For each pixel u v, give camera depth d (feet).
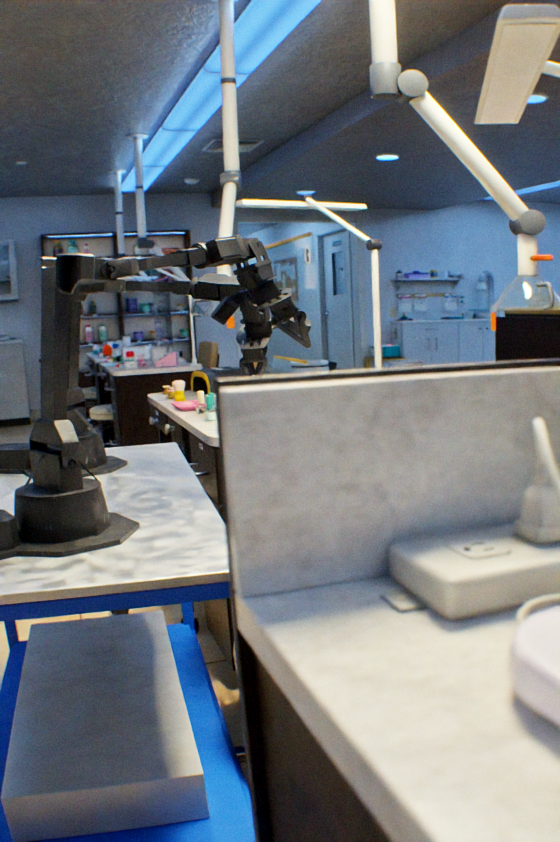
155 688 4.659
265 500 1.497
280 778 1.550
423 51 10.902
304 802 1.393
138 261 3.678
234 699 6.388
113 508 4.128
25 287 23.353
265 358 4.906
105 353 17.926
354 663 1.221
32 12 8.464
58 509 3.399
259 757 1.676
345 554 1.579
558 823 0.788
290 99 13.551
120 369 13.856
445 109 12.777
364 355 27.687
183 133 15.200
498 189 5.183
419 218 27.456
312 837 1.374
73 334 4.998
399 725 1.024
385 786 0.895
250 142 17.145
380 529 1.596
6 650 7.372
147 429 13.836
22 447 5.216
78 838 3.599
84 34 9.444
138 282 4.807
